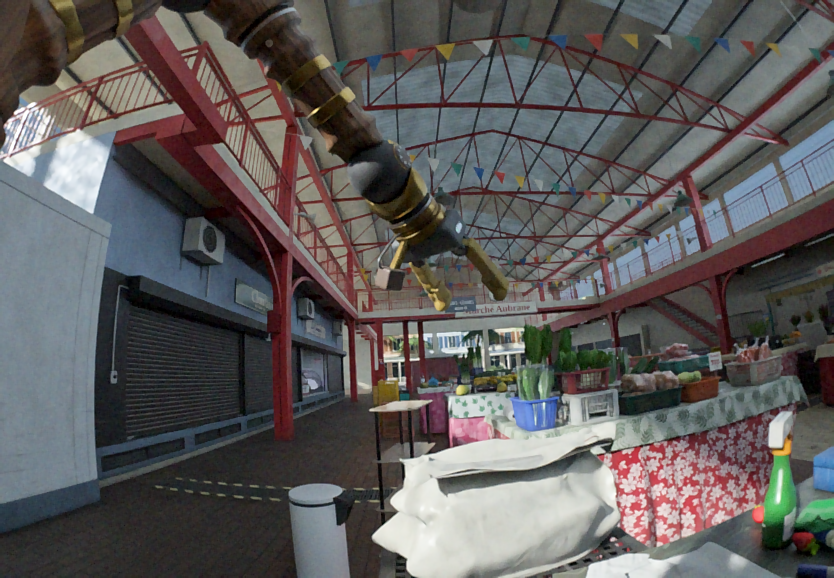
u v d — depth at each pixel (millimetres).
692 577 342
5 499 1444
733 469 1594
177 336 4808
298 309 10908
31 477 1736
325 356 14761
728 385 2077
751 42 2825
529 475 676
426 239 421
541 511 606
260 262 8180
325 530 1644
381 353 17063
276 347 6734
